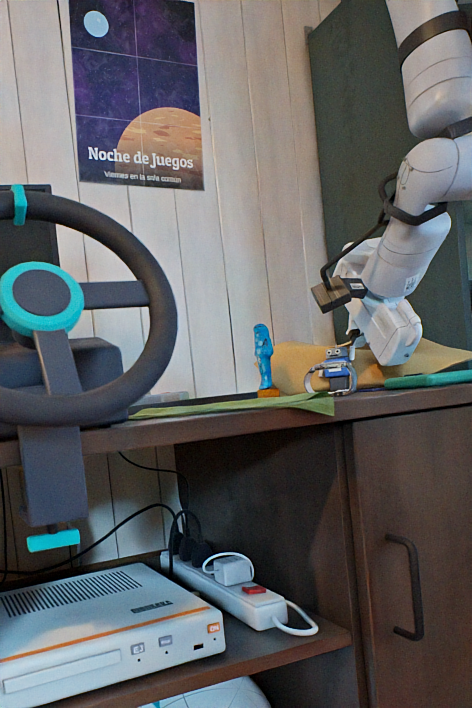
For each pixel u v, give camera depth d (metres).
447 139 0.560
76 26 1.011
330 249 1.150
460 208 0.881
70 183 1.012
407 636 0.597
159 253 1.067
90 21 1.020
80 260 1.019
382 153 0.998
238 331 1.121
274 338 1.148
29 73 0.988
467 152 0.549
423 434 0.626
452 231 0.888
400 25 0.610
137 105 1.049
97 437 0.495
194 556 0.807
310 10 1.169
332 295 0.725
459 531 0.644
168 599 0.647
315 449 0.646
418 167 0.568
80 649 0.544
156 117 1.061
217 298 1.107
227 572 0.715
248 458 0.787
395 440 0.614
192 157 1.085
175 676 0.568
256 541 0.792
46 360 0.410
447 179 0.560
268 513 0.755
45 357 0.411
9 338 0.767
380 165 1.006
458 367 0.906
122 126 1.040
